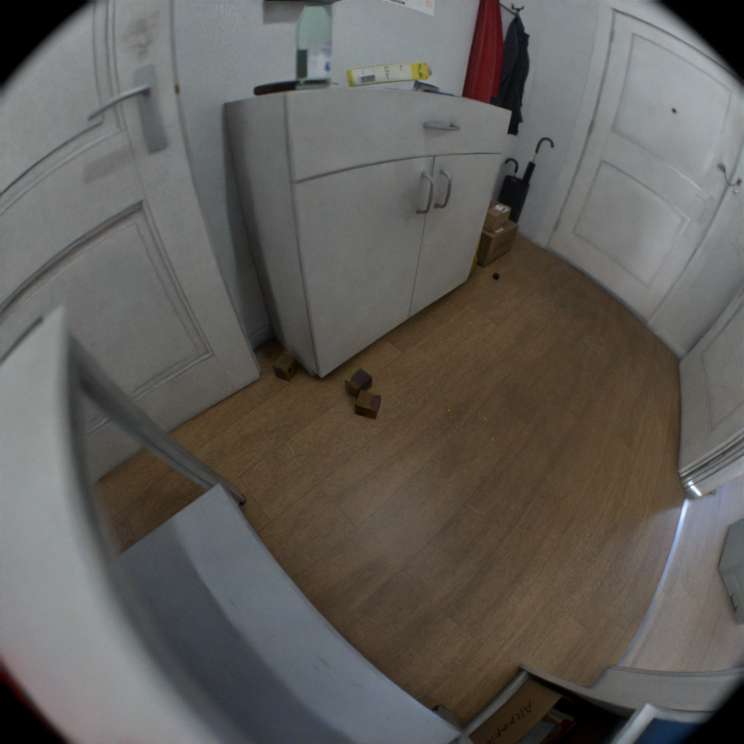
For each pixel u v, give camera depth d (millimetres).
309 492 912
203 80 392
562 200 1560
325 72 381
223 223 774
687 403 1085
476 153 810
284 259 750
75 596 82
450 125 638
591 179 1302
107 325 568
